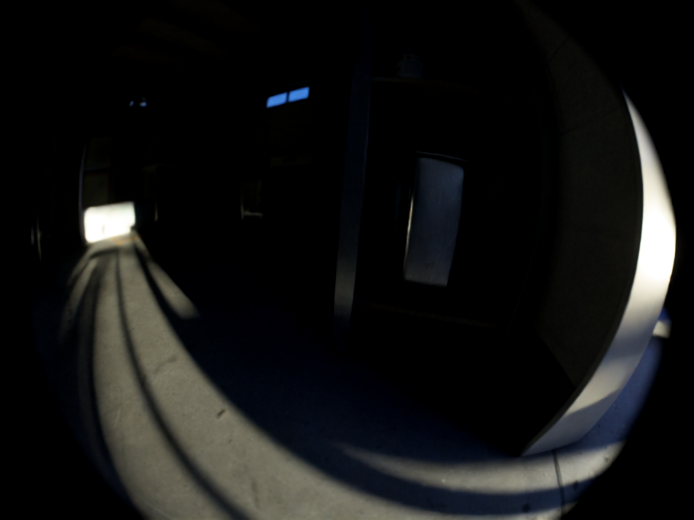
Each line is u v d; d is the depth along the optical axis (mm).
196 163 2948
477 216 616
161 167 1473
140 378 188
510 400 216
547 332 185
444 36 269
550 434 97
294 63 1937
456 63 379
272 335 402
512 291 271
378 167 1896
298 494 116
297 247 1246
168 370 234
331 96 2208
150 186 1985
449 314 301
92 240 1168
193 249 1029
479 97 202
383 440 197
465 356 361
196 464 111
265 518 77
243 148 2631
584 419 74
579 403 80
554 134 156
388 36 329
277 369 311
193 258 858
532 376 186
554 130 152
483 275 507
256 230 1882
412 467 153
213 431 167
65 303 200
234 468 128
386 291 380
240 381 267
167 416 155
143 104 1387
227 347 338
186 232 1654
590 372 78
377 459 169
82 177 794
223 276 683
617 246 70
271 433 191
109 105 757
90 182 948
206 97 2399
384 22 268
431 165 311
